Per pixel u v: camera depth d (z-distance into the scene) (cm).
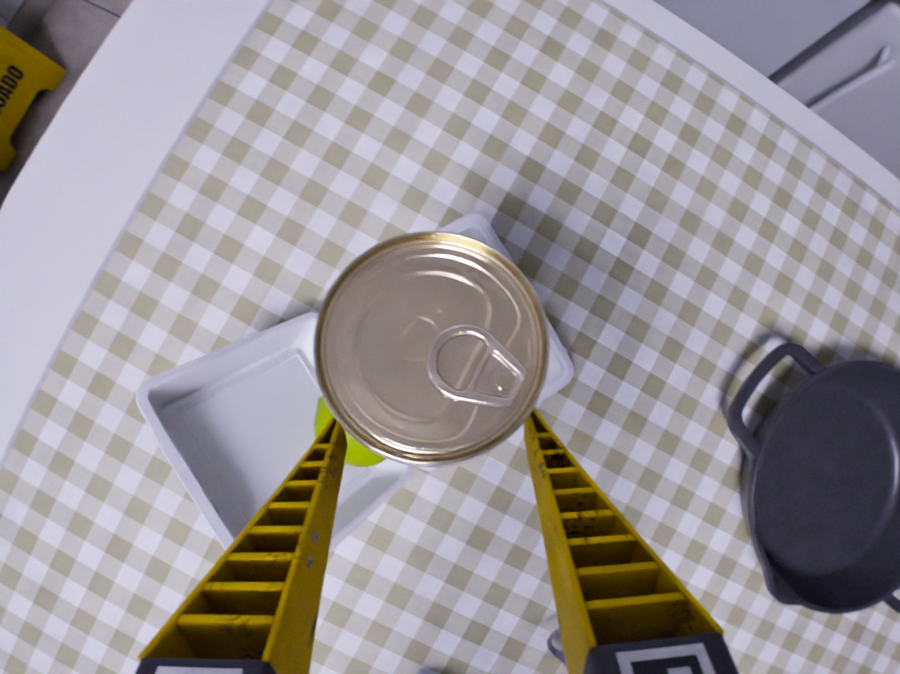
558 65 51.7
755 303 53.6
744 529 52.9
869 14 56.1
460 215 50.2
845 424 54.1
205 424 36.5
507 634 49.8
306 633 12.5
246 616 10.9
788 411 53.2
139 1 47.1
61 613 44.9
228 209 47.7
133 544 45.9
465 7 50.8
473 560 49.6
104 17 120.8
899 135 68.4
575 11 52.1
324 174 48.8
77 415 45.6
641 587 12.1
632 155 52.4
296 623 11.8
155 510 46.3
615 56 52.5
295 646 11.6
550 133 51.4
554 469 15.3
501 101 50.9
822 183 55.1
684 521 52.2
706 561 52.4
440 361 16.4
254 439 38.8
